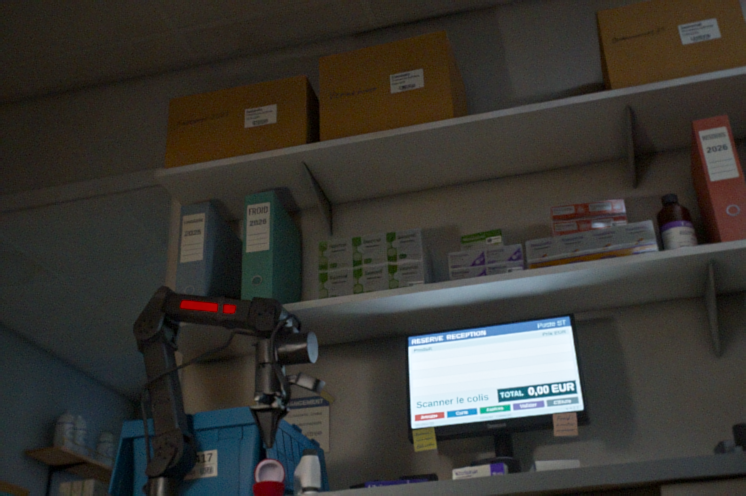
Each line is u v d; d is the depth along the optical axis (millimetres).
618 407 2188
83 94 3082
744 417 2109
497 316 2314
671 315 2256
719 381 2158
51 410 5216
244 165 2427
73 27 2833
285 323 1764
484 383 2110
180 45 2929
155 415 1751
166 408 1751
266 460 1710
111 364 5514
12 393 4893
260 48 2956
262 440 1810
